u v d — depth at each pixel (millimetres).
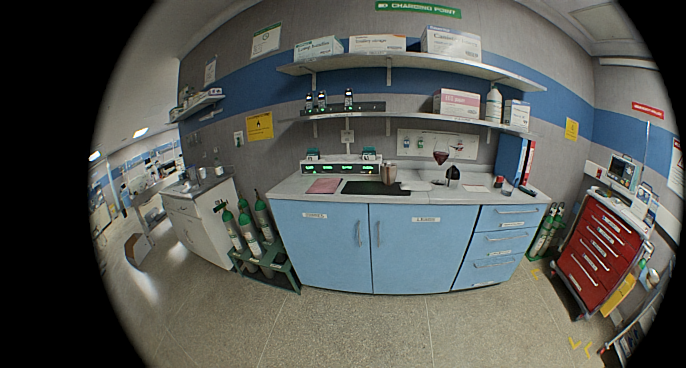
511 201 763
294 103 1013
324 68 865
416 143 1104
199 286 823
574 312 602
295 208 826
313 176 1022
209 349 377
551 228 1183
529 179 1180
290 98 996
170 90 1077
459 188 879
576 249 788
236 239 1018
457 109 834
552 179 1164
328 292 1188
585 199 793
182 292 643
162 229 1221
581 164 1064
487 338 757
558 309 726
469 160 1148
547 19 515
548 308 786
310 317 954
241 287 1027
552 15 447
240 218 922
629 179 338
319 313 999
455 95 802
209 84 859
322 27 782
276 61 869
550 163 1104
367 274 1008
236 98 959
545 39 638
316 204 811
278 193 789
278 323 843
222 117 1015
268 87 950
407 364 681
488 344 711
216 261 1018
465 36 638
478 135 1058
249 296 975
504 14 630
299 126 1081
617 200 454
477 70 760
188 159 1172
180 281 728
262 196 1324
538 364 400
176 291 600
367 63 840
